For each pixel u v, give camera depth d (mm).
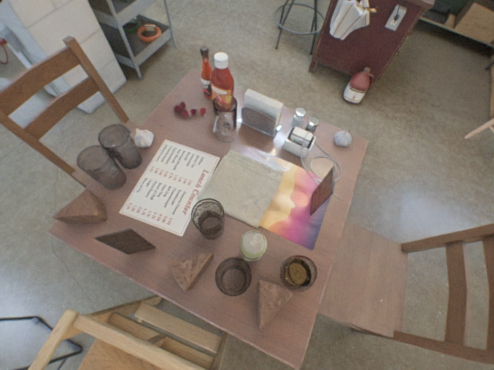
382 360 1205
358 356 1205
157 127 810
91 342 1147
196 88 902
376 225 1525
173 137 797
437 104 2061
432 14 2419
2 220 1362
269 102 744
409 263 1433
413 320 1297
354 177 783
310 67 2085
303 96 1974
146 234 653
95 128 1683
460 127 1962
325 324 1257
